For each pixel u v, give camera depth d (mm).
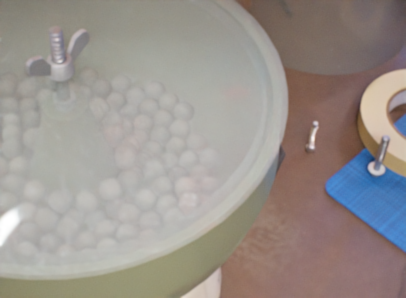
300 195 680
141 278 380
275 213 666
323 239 650
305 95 761
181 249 382
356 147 719
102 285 374
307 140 723
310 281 623
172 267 387
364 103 726
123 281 377
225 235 403
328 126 735
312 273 628
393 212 668
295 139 723
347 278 626
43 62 411
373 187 686
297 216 665
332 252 642
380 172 686
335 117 743
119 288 379
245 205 408
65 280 366
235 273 626
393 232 654
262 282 621
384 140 656
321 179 693
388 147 691
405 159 683
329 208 672
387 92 737
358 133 731
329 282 623
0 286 371
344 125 737
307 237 651
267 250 641
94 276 368
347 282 623
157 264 379
